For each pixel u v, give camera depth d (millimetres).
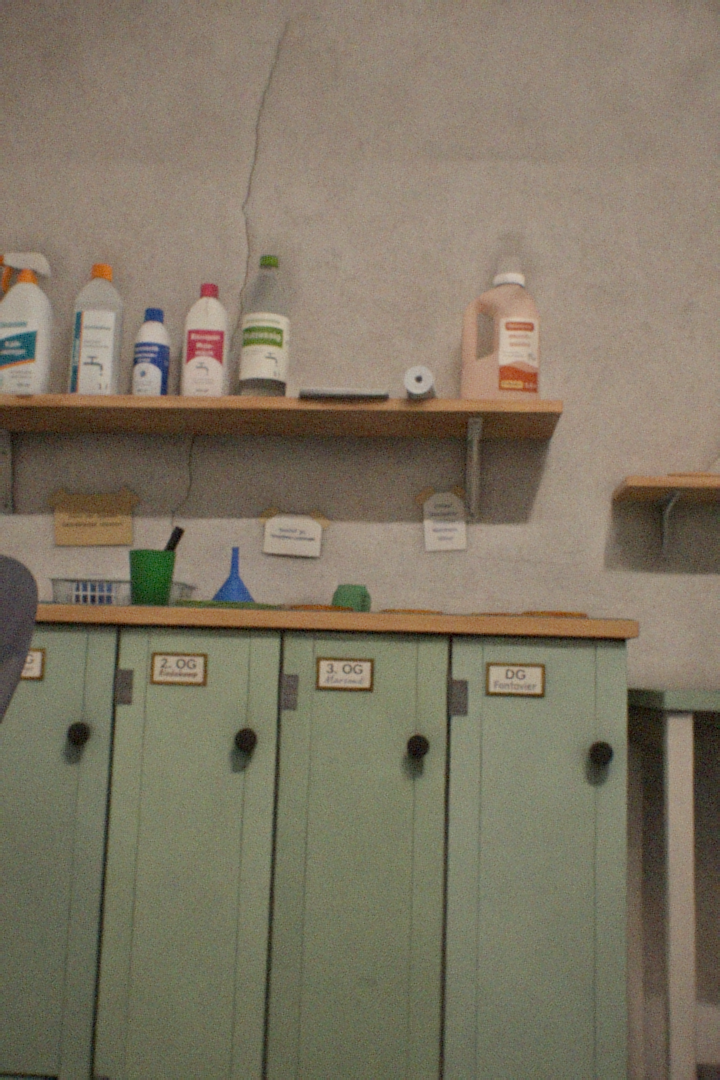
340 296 1917
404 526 1971
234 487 1995
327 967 1528
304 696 1582
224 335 1854
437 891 1530
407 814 1548
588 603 1937
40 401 1804
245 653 1598
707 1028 1831
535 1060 1489
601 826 1524
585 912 1510
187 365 1842
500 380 1772
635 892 1822
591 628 1544
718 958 1845
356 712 1573
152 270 1928
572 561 1942
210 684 1596
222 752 1581
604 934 1504
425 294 1903
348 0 1636
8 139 1833
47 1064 1541
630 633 1539
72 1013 1547
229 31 1686
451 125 1761
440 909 1526
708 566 1924
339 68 1714
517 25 1650
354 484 1978
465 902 1524
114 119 1798
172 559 1690
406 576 1968
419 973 1516
